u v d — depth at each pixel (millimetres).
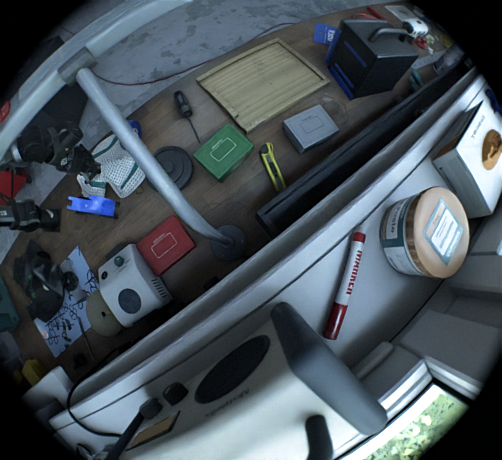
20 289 625
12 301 621
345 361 285
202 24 1767
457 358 143
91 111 1689
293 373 139
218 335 290
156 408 215
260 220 488
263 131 665
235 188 651
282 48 686
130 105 1685
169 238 582
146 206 648
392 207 286
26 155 340
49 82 151
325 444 102
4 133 146
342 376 131
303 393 136
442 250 217
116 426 274
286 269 296
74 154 470
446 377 154
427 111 399
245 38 1742
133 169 642
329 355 135
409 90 680
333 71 662
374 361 234
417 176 307
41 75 148
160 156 643
